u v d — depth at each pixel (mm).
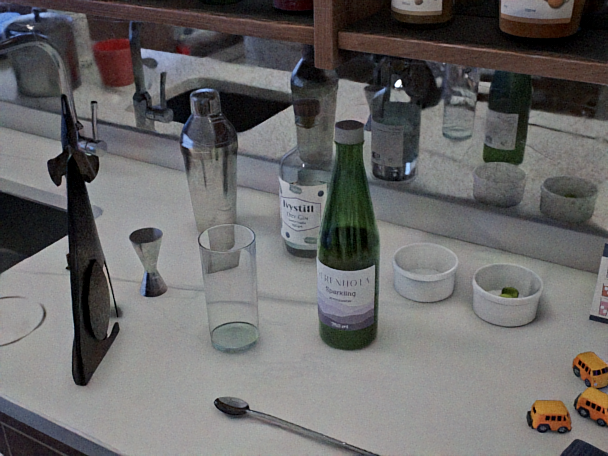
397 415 845
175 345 966
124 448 811
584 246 1078
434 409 852
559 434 813
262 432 827
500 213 1128
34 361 945
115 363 937
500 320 977
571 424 811
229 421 843
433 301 1032
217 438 821
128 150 1486
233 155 1154
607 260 966
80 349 887
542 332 971
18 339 986
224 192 1170
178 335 984
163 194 1350
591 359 876
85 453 846
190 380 906
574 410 845
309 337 974
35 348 968
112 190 1369
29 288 1092
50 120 1570
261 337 976
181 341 973
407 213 1210
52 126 1575
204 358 942
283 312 1024
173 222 1257
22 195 1426
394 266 1040
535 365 914
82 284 898
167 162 1444
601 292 978
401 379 898
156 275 1062
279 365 926
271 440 816
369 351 946
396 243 1178
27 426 936
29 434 942
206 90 1131
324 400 869
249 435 824
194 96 1114
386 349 948
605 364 872
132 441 820
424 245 1085
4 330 1004
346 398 871
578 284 1065
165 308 1039
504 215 1123
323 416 847
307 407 860
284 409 858
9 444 985
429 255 1088
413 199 1193
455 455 791
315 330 986
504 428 823
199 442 816
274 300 1049
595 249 1072
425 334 973
